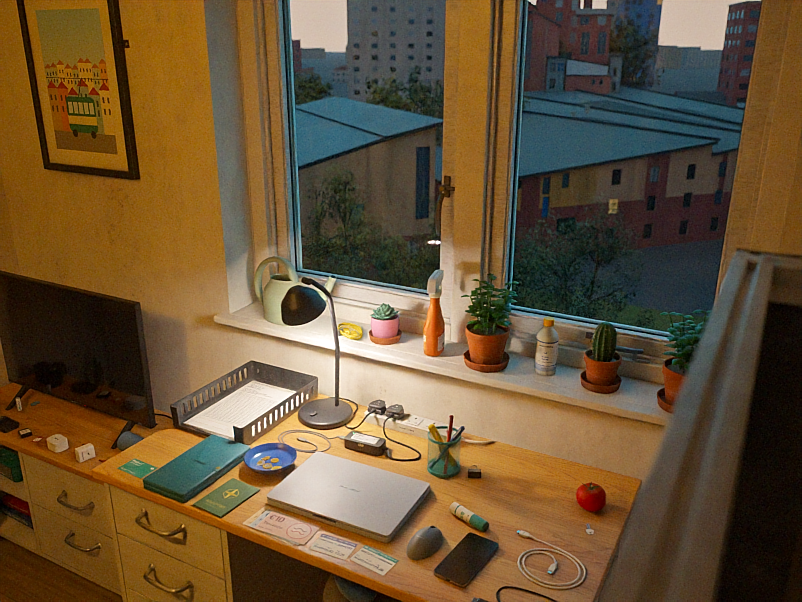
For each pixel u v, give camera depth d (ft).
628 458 5.773
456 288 6.579
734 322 1.979
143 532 5.800
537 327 6.430
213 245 7.282
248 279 7.634
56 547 7.926
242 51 6.939
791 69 4.832
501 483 5.602
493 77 5.889
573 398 5.689
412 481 5.503
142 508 5.700
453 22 5.970
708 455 1.284
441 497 5.426
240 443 5.993
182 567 5.683
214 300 7.510
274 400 6.838
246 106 7.112
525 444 6.201
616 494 5.468
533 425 6.106
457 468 5.782
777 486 2.797
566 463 5.874
